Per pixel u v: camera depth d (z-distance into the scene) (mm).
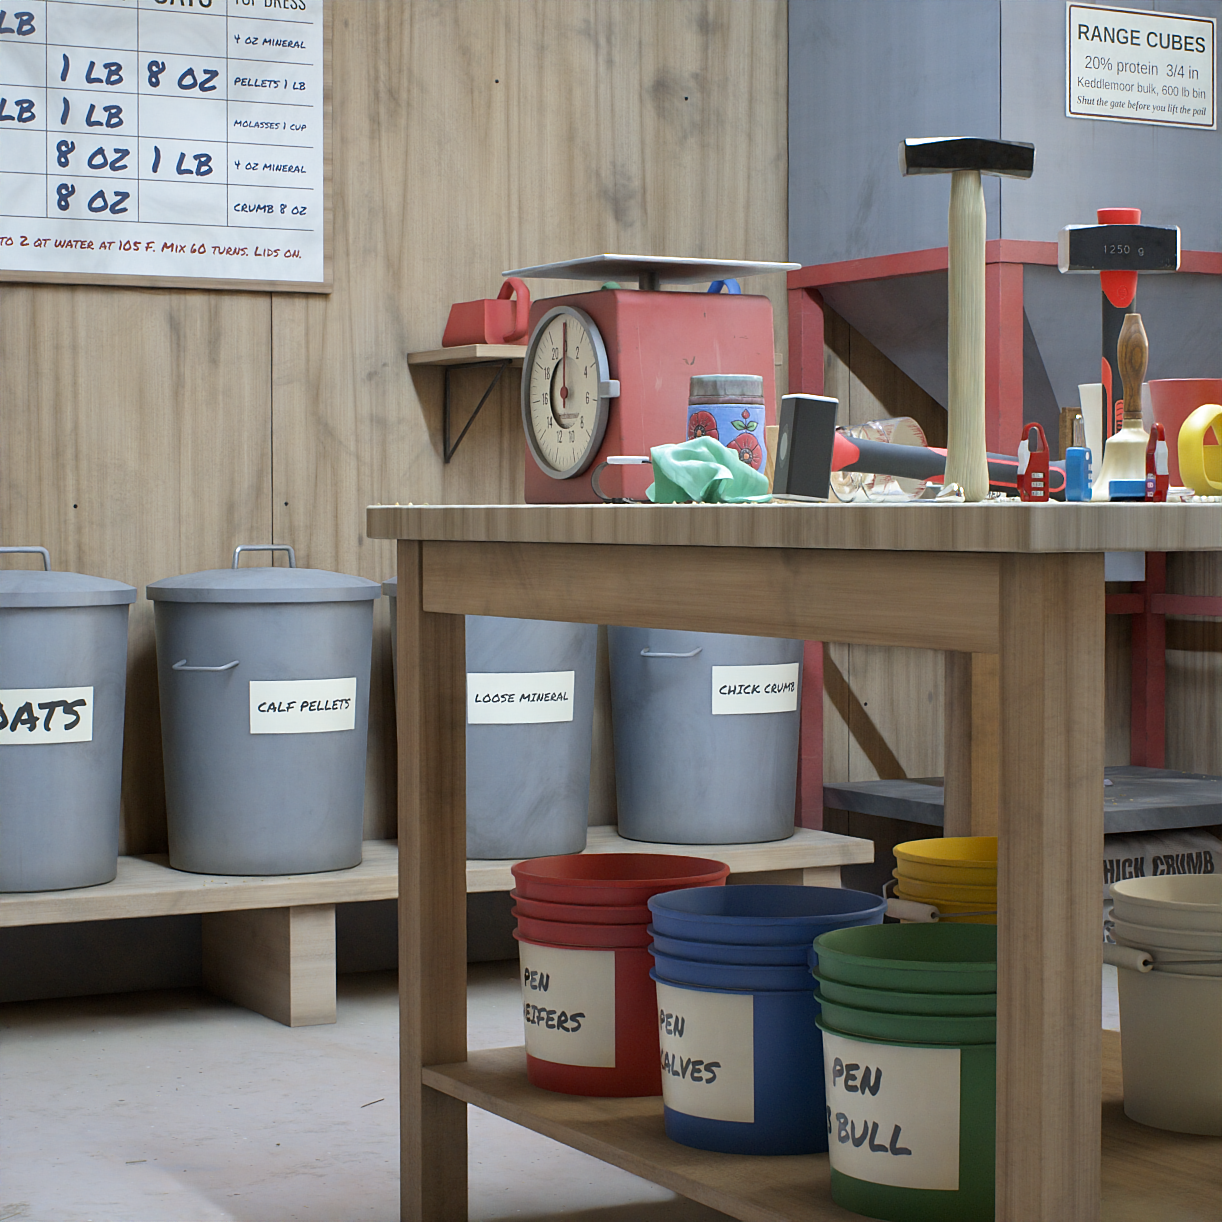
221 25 4786
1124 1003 2867
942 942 2650
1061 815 2136
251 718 4458
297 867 4499
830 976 2497
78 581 4327
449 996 3164
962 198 2356
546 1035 3013
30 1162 3524
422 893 3144
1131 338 2320
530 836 4702
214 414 4825
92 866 4353
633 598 2701
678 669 4878
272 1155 3567
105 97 4690
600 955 2970
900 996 2433
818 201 5236
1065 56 4796
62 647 4278
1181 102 4918
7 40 4605
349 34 4925
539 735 4693
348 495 4952
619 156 5197
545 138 5120
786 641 4933
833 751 5470
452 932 3164
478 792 4682
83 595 4282
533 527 2810
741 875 5105
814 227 5250
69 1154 3569
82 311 4704
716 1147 2727
